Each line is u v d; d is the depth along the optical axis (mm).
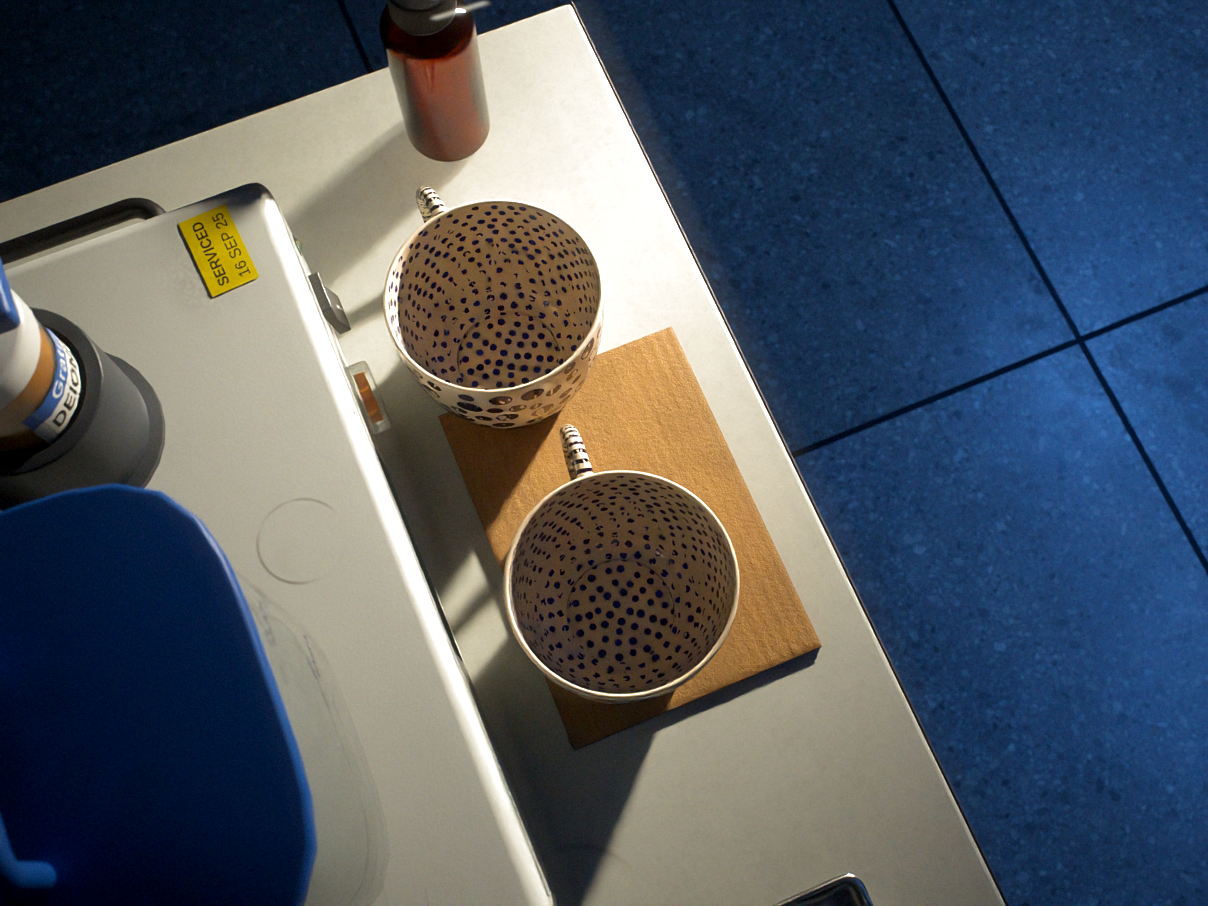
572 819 644
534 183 740
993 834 1514
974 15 1818
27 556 401
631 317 718
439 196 737
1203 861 1508
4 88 1773
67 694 390
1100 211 1736
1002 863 1505
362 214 734
